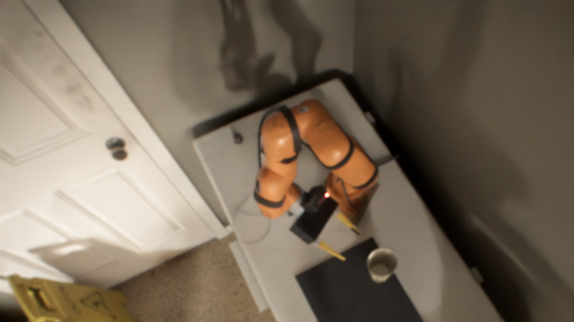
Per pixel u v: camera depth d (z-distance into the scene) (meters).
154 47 1.083
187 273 2.098
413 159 1.429
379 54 1.294
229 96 1.363
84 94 1.098
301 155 1.331
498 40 0.800
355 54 1.466
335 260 1.196
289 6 1.181
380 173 1.306
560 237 0.902
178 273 2.098
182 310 2.028
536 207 0.931
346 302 1.150
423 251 1.210
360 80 1.536
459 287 1.170
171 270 2.104
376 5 1.169
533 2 0.687
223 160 1.325
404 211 1.257
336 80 1.445
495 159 0.990
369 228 1.237
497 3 0.759
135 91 1.168
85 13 0.930
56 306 1.518
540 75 0.745
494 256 1.217
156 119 1.292
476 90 0.934
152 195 1.609
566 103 0.721
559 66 0.698
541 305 1.102
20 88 1.002
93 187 1.410
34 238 1.480
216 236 2.122
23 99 1.029
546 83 0.741
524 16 0.717
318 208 0.962
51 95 1.063
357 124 1.375
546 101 0.760
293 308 1.149
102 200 1.488
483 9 0.798
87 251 1.706
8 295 1.690
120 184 1.464
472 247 1.324
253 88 1.386
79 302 1.654
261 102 1.463
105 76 1.067
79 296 1.688
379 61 1.317
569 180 0.799
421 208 1.261
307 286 1.167
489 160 1.015
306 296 1.157
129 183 1.489
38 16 0.874
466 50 0.901
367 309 1.143
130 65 1.093
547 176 0.851
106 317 1.741
